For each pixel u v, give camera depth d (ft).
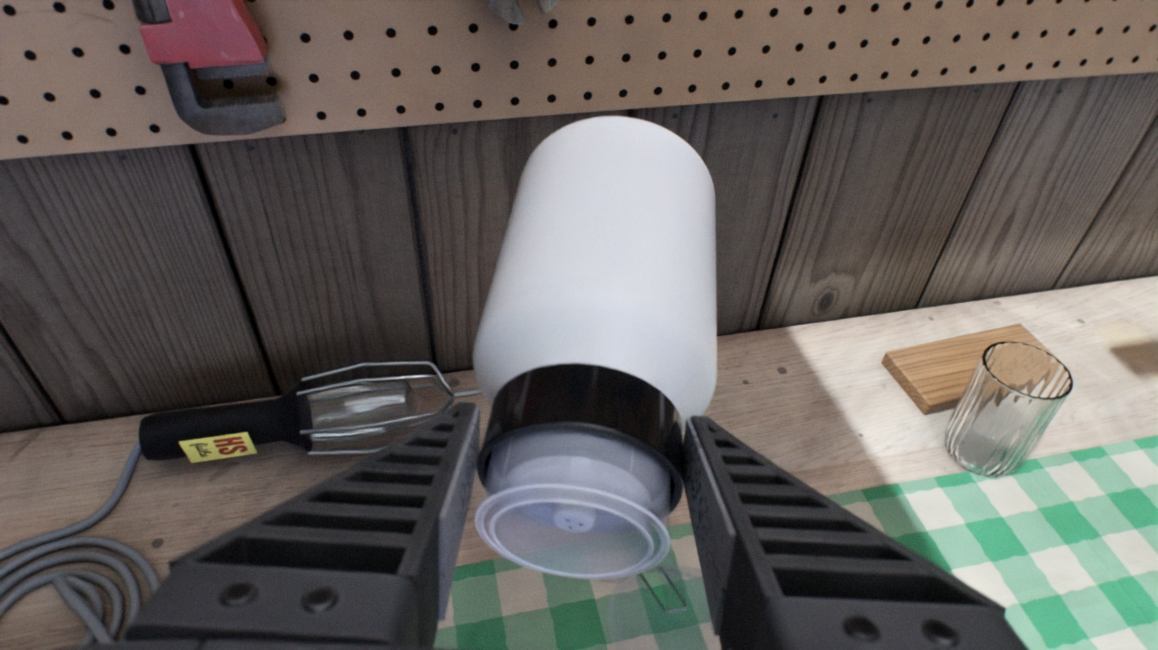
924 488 1.999
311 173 1.753
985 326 2.495
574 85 1.656
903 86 1.848
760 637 0.341
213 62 1.340
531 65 1.603
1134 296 2.639
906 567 0.369
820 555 0.392
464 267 2.035
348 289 2.005
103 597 1.710
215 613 0.307
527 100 1.656
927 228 2.323
